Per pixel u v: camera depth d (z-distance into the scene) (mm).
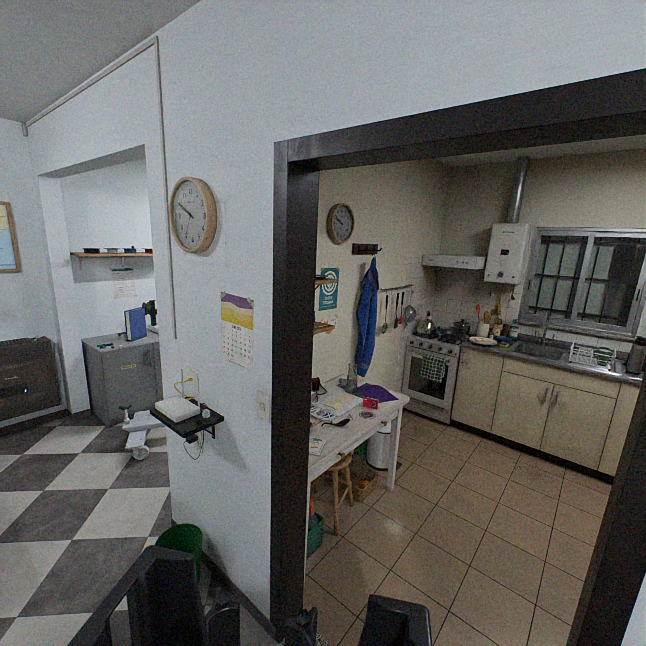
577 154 2959
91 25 1400
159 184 1601
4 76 1918
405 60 807
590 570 824
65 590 1764
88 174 3170
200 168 1381
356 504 2427
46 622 1618
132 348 3231
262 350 1315
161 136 1508
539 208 3209
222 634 1022
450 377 3373
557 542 2187
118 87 1702
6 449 2850
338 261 2464
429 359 3404
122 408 2893
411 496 2527
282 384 1267
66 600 1717
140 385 3356
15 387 2915
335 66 925
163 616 1185
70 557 1942
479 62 713
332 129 963
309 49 969
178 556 1129
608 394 2633
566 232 3121
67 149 2273
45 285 3079
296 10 975
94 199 3242
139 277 3686
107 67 1741
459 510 2414
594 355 2892
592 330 3112
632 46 571
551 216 3161
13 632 1572
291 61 1014
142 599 1086
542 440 2974
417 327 3613
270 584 1538
